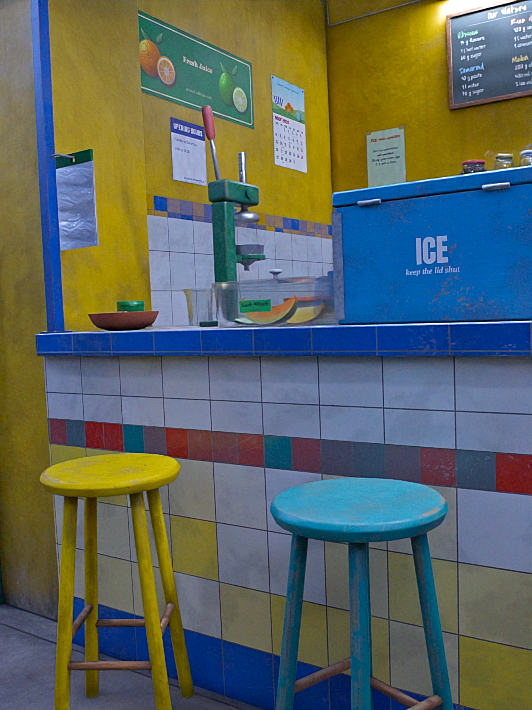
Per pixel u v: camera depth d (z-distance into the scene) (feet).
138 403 5.903
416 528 3.596
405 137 11.467
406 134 11.453
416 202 4.515
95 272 7.100
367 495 4.108
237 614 5.491
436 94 11.117
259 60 10.378
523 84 10.319
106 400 6.117
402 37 11.348
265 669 5.381
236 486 5.392
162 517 5.431
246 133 10.106
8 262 7.123
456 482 4.411
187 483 5.670
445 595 4.510
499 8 10.412
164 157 8.636
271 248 10.640
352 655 3.659
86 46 6.966
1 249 7.172
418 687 4.667
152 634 4.850
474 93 10.735
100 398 6.158
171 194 8.750
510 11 10.327
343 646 4.971
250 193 6.466
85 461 5.392
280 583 5.235
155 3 8.471
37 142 6.377
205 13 9.293
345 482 4.416
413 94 11.329
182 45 8.892
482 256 4.307
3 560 7.596
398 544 4.669
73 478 4.824
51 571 7.141
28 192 6.864
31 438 7.140
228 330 5.217
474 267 4.341
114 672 6.086
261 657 5.393
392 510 3.766
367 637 3.658
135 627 6.153
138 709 5.485
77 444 6.378
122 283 7.419
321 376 4.896
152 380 5.792
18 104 6.852
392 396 4.609
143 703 5.571
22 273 7.011
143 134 8.321
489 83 10.595
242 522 5.388
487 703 4.404
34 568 7.297
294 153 11.211
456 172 11.046
